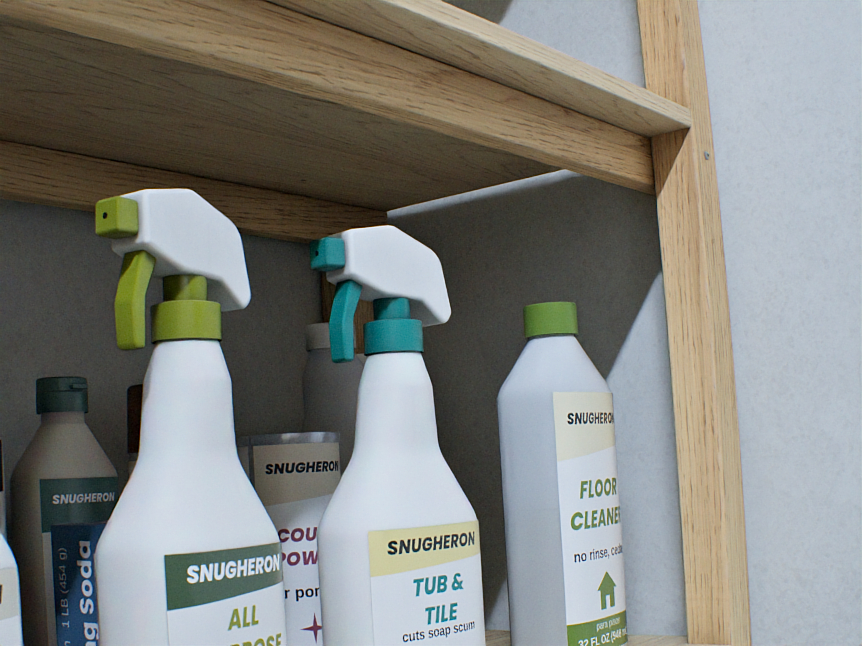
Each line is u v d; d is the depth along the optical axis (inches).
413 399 26.77
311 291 44.14
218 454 22.27
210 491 21.68
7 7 19.22
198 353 22.25
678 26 35.35
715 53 36.78
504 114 29.86
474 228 42.50
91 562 25.66
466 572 26.65
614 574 31.77
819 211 34.35
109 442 36.29
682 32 35.31
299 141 34.21
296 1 23.86
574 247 39.78
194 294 22.65
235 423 40.45
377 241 27.00
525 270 41.00
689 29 35.71
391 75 26.51
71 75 27.17
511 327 41.23
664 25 35.65
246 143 34.04
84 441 31.32
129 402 34.12
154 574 20.34
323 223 41.50
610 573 31.58
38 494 29.97
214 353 22.53
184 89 28.87
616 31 39.16
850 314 33.57
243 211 38.60
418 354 27.30
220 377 22.42
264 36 23.49
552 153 31.45
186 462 21.59
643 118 33.79
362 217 43.15
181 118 31.21
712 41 36.87
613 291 38.73
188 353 22.17
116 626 20.50
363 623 25.01
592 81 30.56
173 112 30.64
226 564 21.29
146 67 27.08
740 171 36.06
